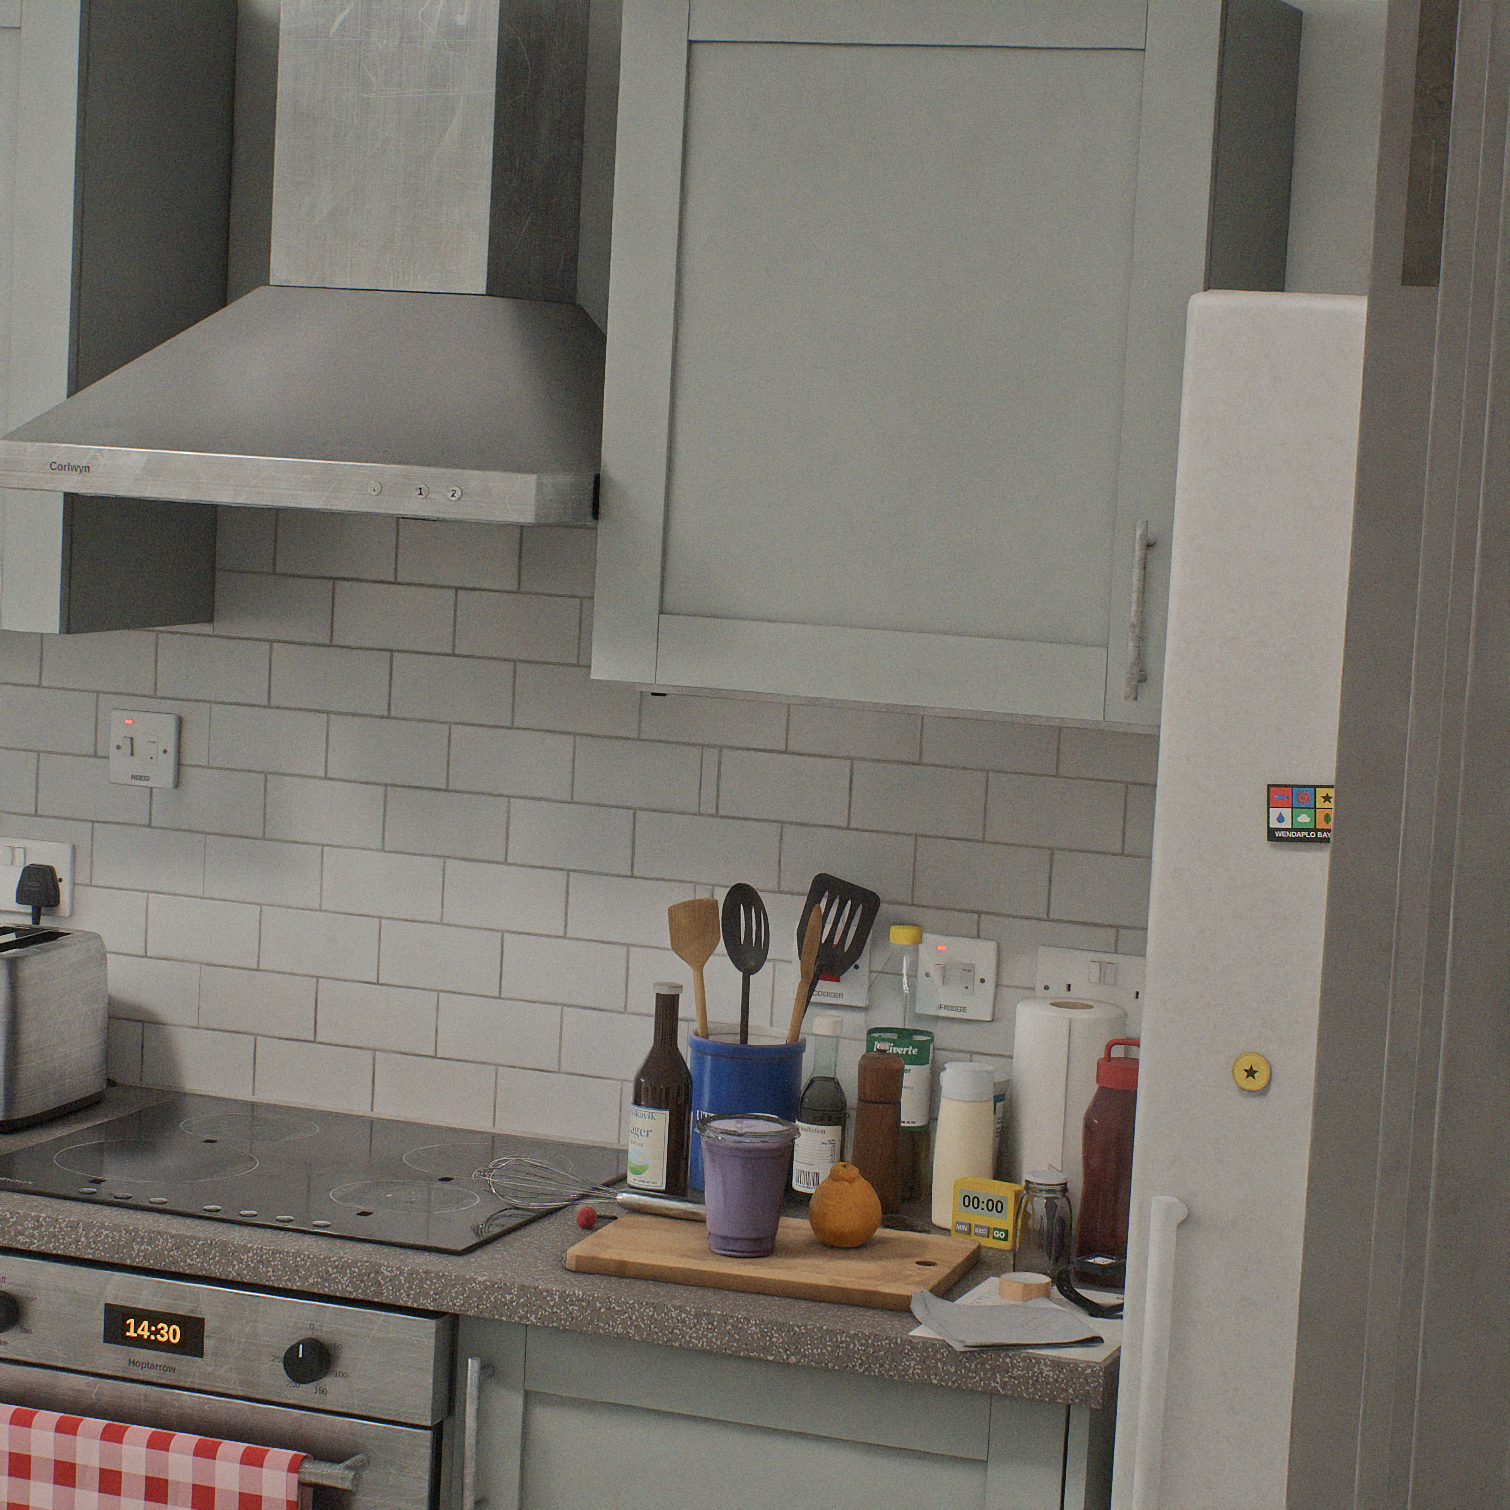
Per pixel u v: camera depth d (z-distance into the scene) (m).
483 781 4.121
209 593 4.211
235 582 4.210
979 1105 3.765
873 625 3.609
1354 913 0.923
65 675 4.296
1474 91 0.818
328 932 4.202
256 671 4.209
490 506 3.573
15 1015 3.991
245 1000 4.245
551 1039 4.115
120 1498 3.558
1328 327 3.063
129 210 3.976
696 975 3.890
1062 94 3.504
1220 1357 3.160
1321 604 3.082
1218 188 3.478
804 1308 3.429
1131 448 3.498
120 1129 4.028
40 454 3.741
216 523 4.213
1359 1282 0.929
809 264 3.604
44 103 3.875
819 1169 3.844
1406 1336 0.816
